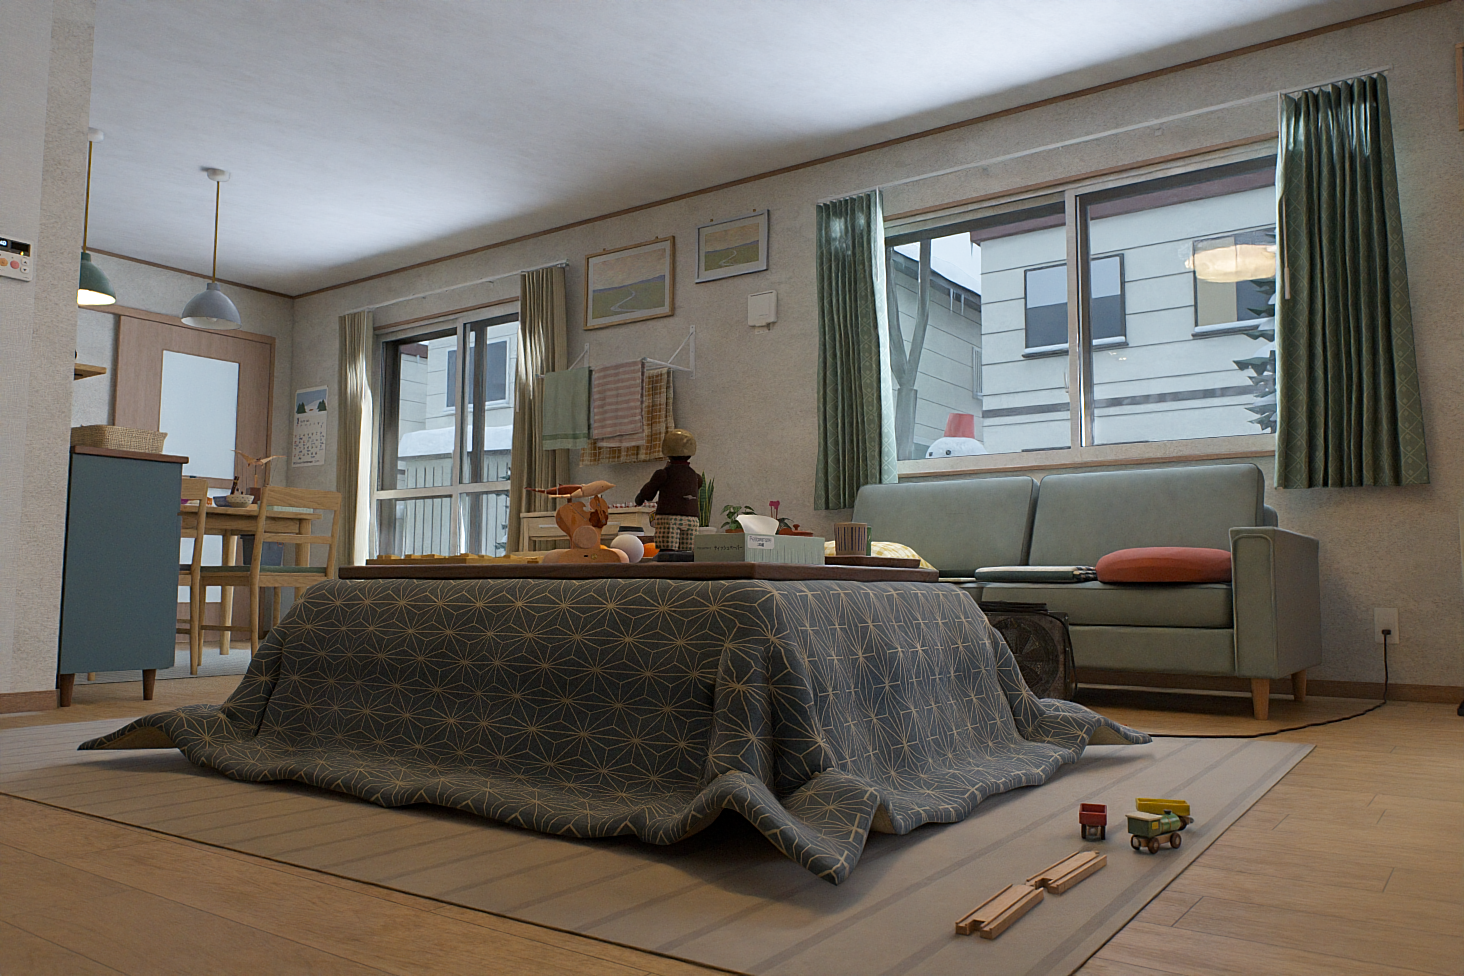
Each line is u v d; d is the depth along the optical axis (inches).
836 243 196.40
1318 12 152.41
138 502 135.27
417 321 272.78
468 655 77.25
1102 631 131.64
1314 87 153.34
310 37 160.96
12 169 125.06
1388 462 144.71
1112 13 152.98
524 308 242.83
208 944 43.96
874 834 63.69
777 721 62.55
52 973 40.59
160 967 41.29
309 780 74.81
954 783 70.55
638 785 65.18
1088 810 65.05
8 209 124.52
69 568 128.49
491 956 42.73
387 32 159.37
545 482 235.52
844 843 52.08
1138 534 147.48
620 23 156.45
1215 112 164.29
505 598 77.35
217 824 65.35
